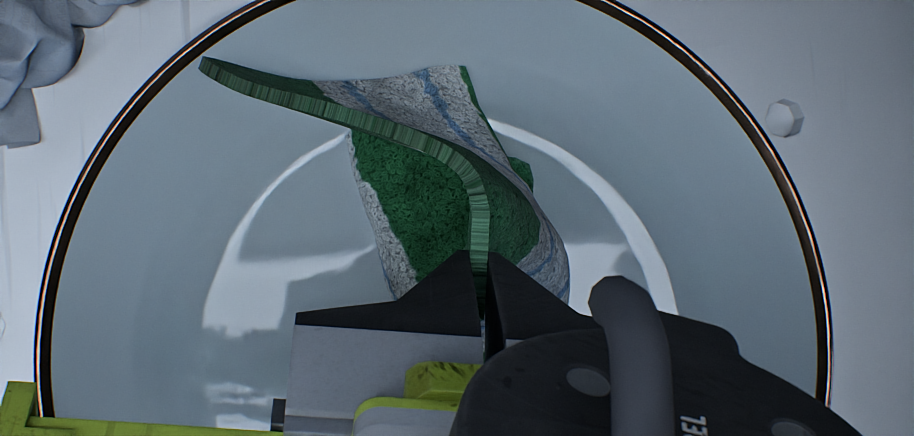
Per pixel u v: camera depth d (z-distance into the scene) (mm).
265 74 580
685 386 257
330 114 509
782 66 632
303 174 611
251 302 609
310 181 611
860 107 634
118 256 597
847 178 633
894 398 634
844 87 633
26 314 611
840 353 632
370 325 383
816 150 632
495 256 435
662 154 614
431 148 468
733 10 631
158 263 602
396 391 360
